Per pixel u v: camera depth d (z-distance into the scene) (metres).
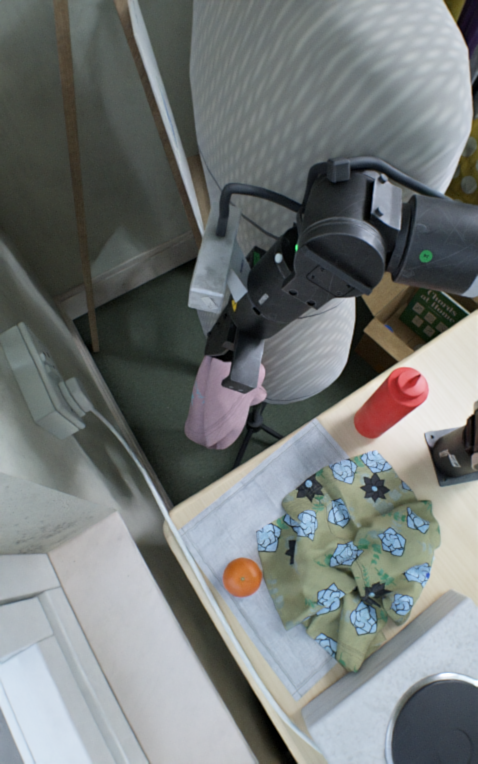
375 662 0.471
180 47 1.062
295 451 0.618
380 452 0.619
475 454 0.493
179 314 1.759
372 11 0.228
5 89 0.912
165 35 1.014
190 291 0.282
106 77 1.024
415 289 1.694
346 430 0.632
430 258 0.232
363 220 0.228
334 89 0.243
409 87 0.228
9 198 1.152
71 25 0.877
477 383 0.666
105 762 0.429
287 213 0.348
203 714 0.518
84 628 0.559
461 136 0.263
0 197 1.133
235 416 0.530
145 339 1.710
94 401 1.122
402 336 1.721
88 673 0.501
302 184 0.309
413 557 0.518
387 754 0.403
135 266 1.699
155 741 0.504
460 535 0.570
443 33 0.236
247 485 0.597
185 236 1.730
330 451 0.618
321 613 0.509
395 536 0.527
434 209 0.228
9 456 0.340
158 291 1.805
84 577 0.586
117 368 1.656
